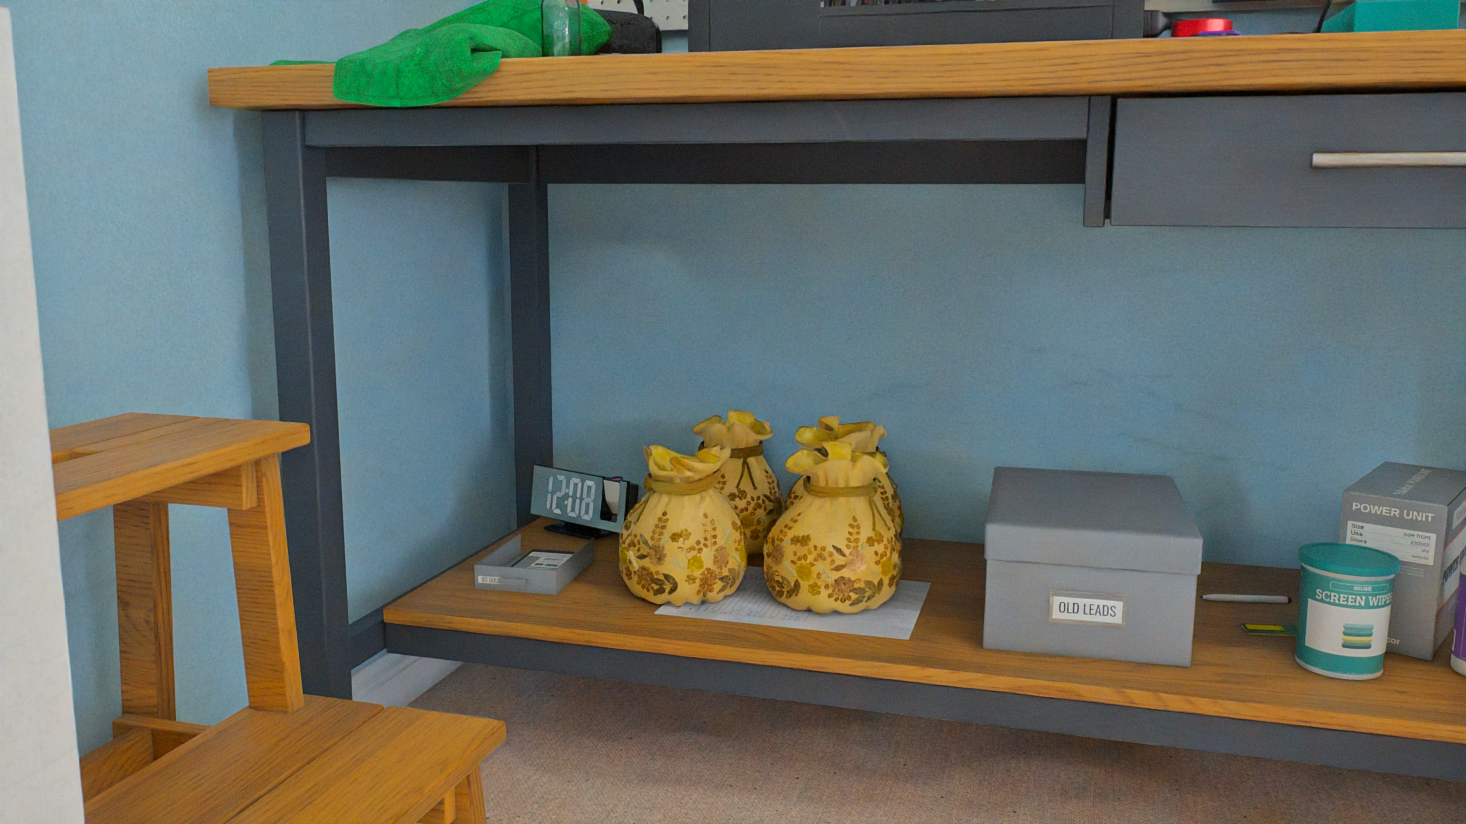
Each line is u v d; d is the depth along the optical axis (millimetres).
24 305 512
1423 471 1400
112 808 884
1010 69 992
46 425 526
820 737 1577
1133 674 1235
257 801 896
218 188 1275
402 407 1647
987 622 1297
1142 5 1003
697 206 1809
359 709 1057
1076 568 1265
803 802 1406
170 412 1224
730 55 1054
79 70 1092
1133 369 1673
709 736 1578
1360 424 1604
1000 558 1280
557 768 1488
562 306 1895
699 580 1405
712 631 1352
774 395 1823
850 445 1469
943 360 1744
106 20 1119
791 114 1096
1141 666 1256
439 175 1517
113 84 1131
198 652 1281
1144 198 1007
